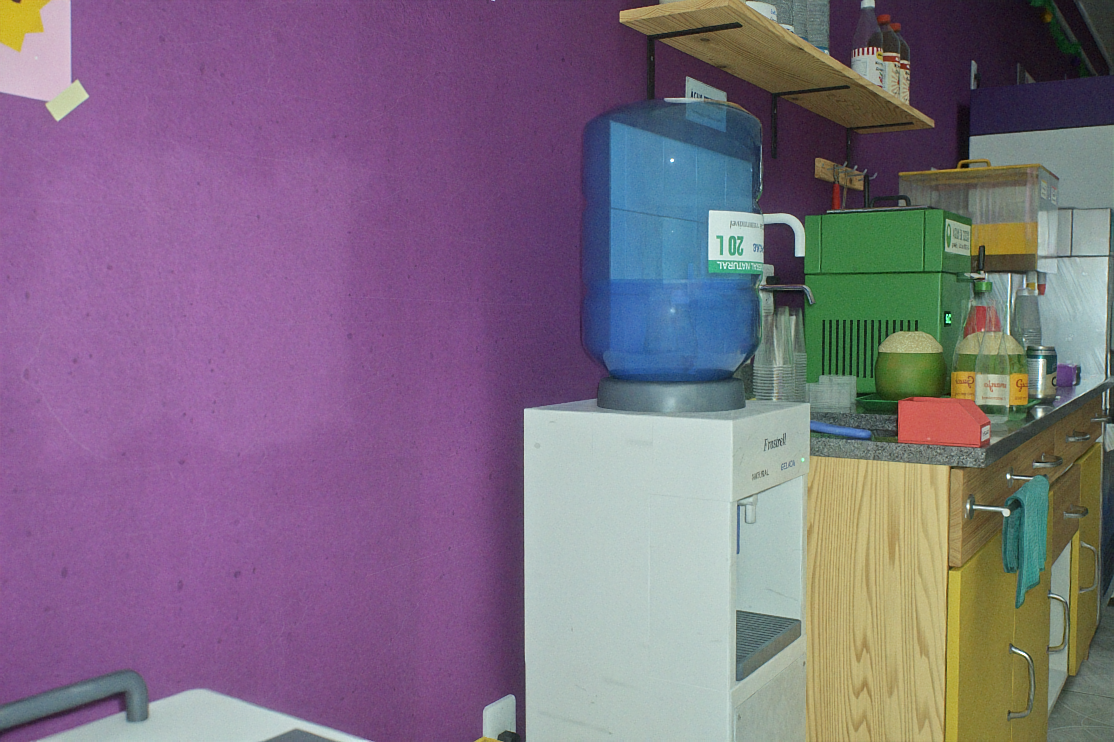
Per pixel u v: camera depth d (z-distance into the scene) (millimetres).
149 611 1124
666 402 1540
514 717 1696
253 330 1232
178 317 1144
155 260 1118
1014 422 1971
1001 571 1949
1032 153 4110
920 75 3742
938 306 2370
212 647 1195
